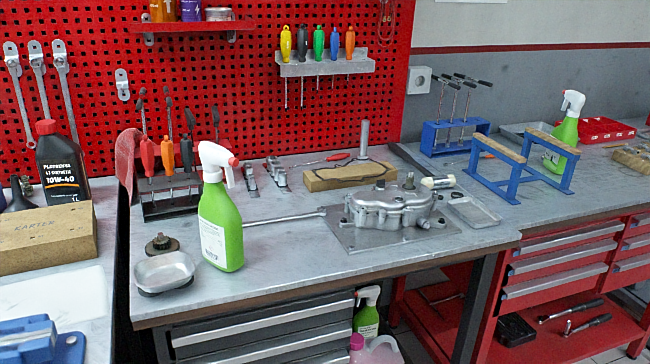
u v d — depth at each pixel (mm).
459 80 1498
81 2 1109
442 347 1728
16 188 1078
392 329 2036
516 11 1604
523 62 1714
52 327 624
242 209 1173
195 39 1241
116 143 1254
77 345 735
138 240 1033
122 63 1203
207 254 952
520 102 1794
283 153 1487
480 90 1699
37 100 1168
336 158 1456
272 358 1038
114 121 1259
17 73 1124
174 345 890
